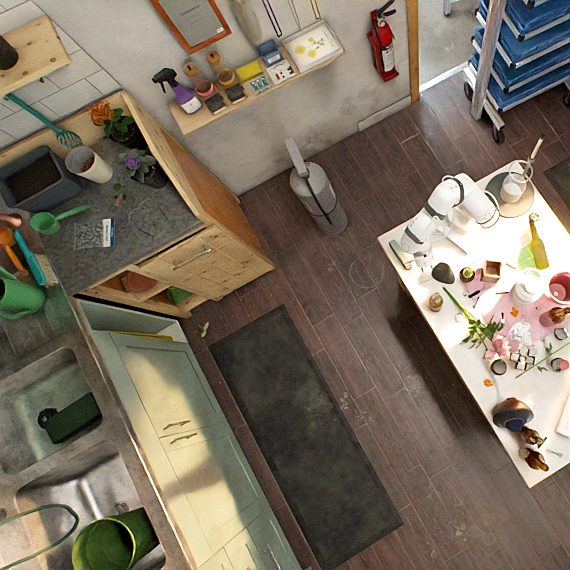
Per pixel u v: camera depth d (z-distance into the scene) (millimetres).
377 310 2612
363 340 2580
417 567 2360
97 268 1734
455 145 2806
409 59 2454
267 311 2613
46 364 1723
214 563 1666
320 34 1925
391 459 2460
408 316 2608
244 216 2601
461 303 1724
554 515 2405
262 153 2508
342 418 2497
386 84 2556
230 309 2616
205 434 2107
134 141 1737
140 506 1858
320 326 2596
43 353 1674
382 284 2641
